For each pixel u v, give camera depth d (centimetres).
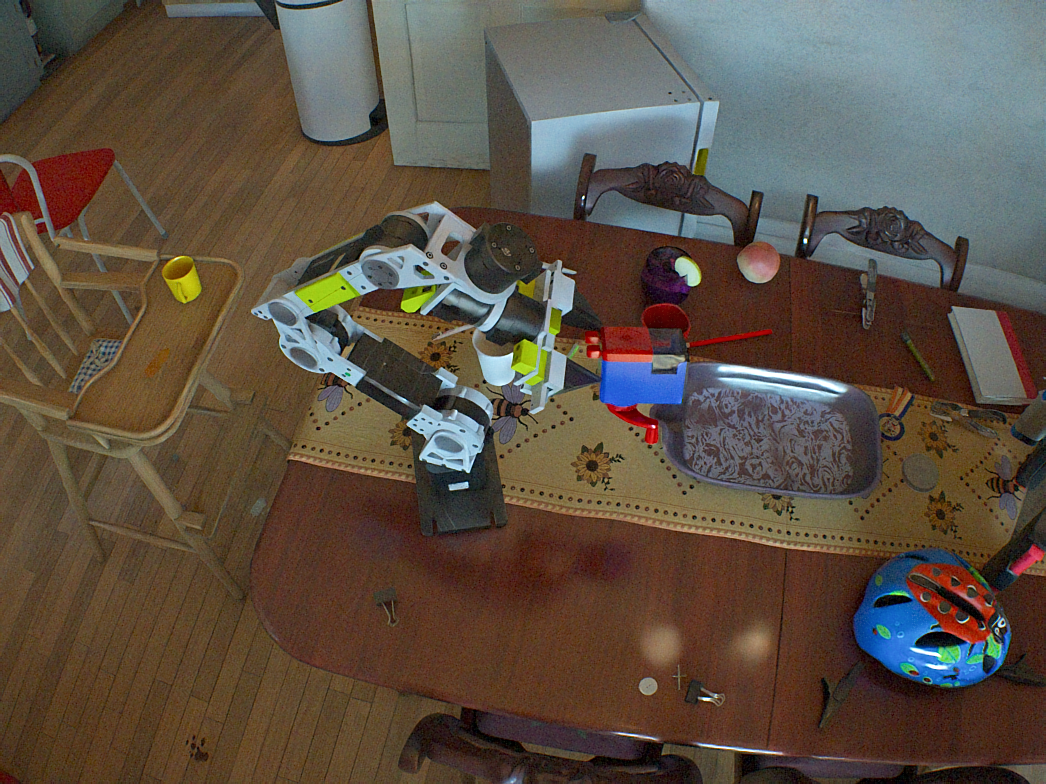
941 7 169.1
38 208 207.9
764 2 186.1
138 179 290.4
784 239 250.4
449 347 133.5
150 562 188.7
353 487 117.3
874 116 204.8
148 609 180.4
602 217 186.7
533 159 167.1
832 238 245.4
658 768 105.4
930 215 227.0
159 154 300.5
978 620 88.1
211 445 211.4
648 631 102.9
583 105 162.5
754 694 96.4
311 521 113.7
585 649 101.5
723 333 135.0
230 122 311.7
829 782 152.1
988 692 92.8
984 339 130.8
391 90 257.0
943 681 89.9
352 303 243.5
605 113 161.2
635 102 163.4
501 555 110.4
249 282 250.5
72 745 155.8
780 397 125.0
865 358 131.3
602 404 126.0
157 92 334.7
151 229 269.9
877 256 245.5
